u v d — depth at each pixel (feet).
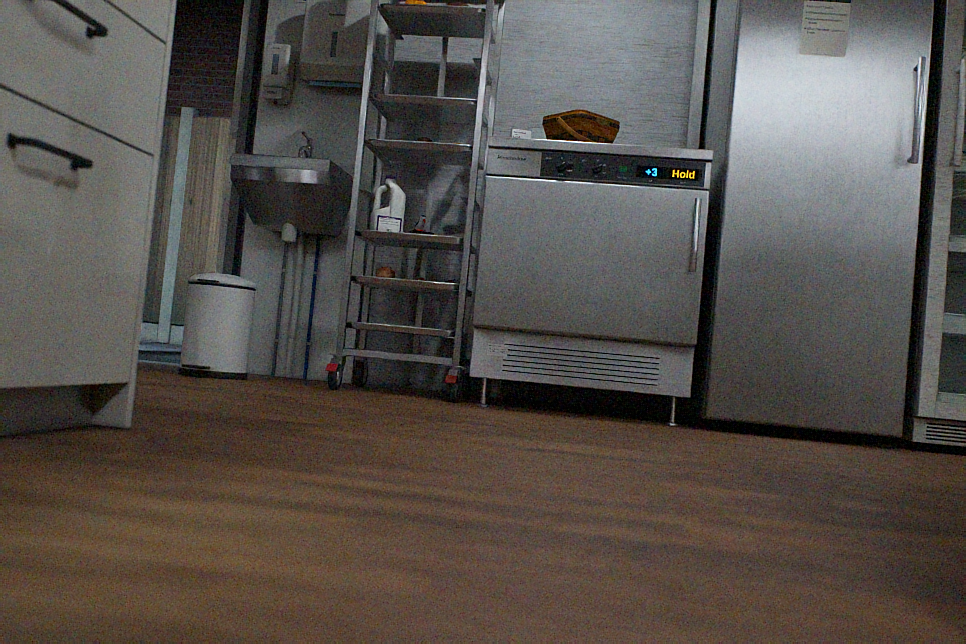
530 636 2.019
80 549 2.393
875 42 9.386
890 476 6.383
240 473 3.889
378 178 11.618
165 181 24.135
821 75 9.441
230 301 10.610
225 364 10.595
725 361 9.430
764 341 9.389
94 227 4.533
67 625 1.804
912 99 9.312
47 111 4.072
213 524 2.848
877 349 9.240
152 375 9.993
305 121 12.478
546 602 2.310
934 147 9.361
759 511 4.184
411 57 12.744
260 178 11.285
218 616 1.953
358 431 6.097
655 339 9.533
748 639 2.147
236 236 12.778
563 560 2.806
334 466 4.363
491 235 9.809
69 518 2.738
